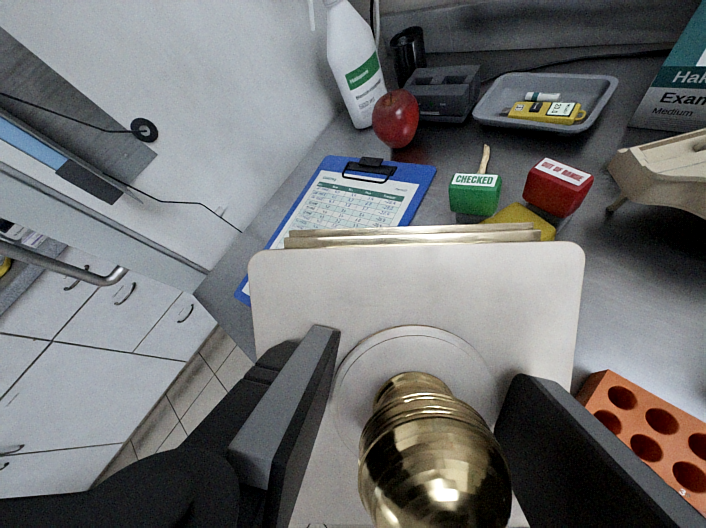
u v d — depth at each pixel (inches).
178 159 16.51
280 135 20.90
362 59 16.04
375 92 17.85
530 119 13.93
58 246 34.14
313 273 2.45
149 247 17.34
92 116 13.06
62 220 13.82
